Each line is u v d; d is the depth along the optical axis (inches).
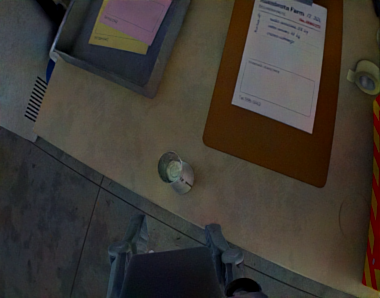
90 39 22.26
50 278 57.82
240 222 17.20
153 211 55.20
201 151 18.60
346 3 18.00
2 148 68.46
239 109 18.39
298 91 17.59
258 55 18.67
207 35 20.06
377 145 15.09
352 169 16.02
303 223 16.26
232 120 18.36
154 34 20.73
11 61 50.19
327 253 15.52
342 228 15.55
